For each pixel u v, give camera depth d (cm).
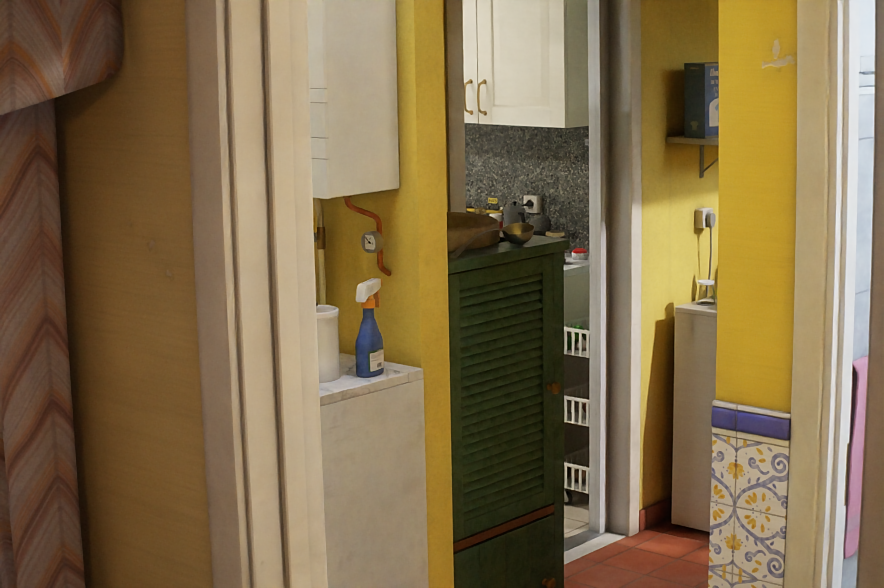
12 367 197.2
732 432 313.5
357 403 354.8
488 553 409.7
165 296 193.6
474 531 404.2
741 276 307.8
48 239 197.9
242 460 188.0
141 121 191.5
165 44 186.1
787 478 306.5
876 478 129.6
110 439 206.9
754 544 314.1
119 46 190.2
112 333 202.6
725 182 306.9
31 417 199.4
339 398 350.2
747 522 314.5
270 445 190.2
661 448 576.2
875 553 130.6
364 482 359.5
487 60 619.9
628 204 543.7
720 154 306.6
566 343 588.5
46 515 203.0
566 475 598.5
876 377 128.2
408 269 368.9
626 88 536.3
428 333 371.5
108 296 201.9
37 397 199.5
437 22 361.4
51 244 198.5
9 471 200.4
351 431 354.3
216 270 183.7
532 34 602.9
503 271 401.0
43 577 204.2
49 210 197.5
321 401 345.9
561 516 432.7
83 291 205.7
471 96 628.5
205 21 178.3
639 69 536.1
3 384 197.7
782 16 292.2
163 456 199.2
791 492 306.1
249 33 180.0
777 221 300.3
